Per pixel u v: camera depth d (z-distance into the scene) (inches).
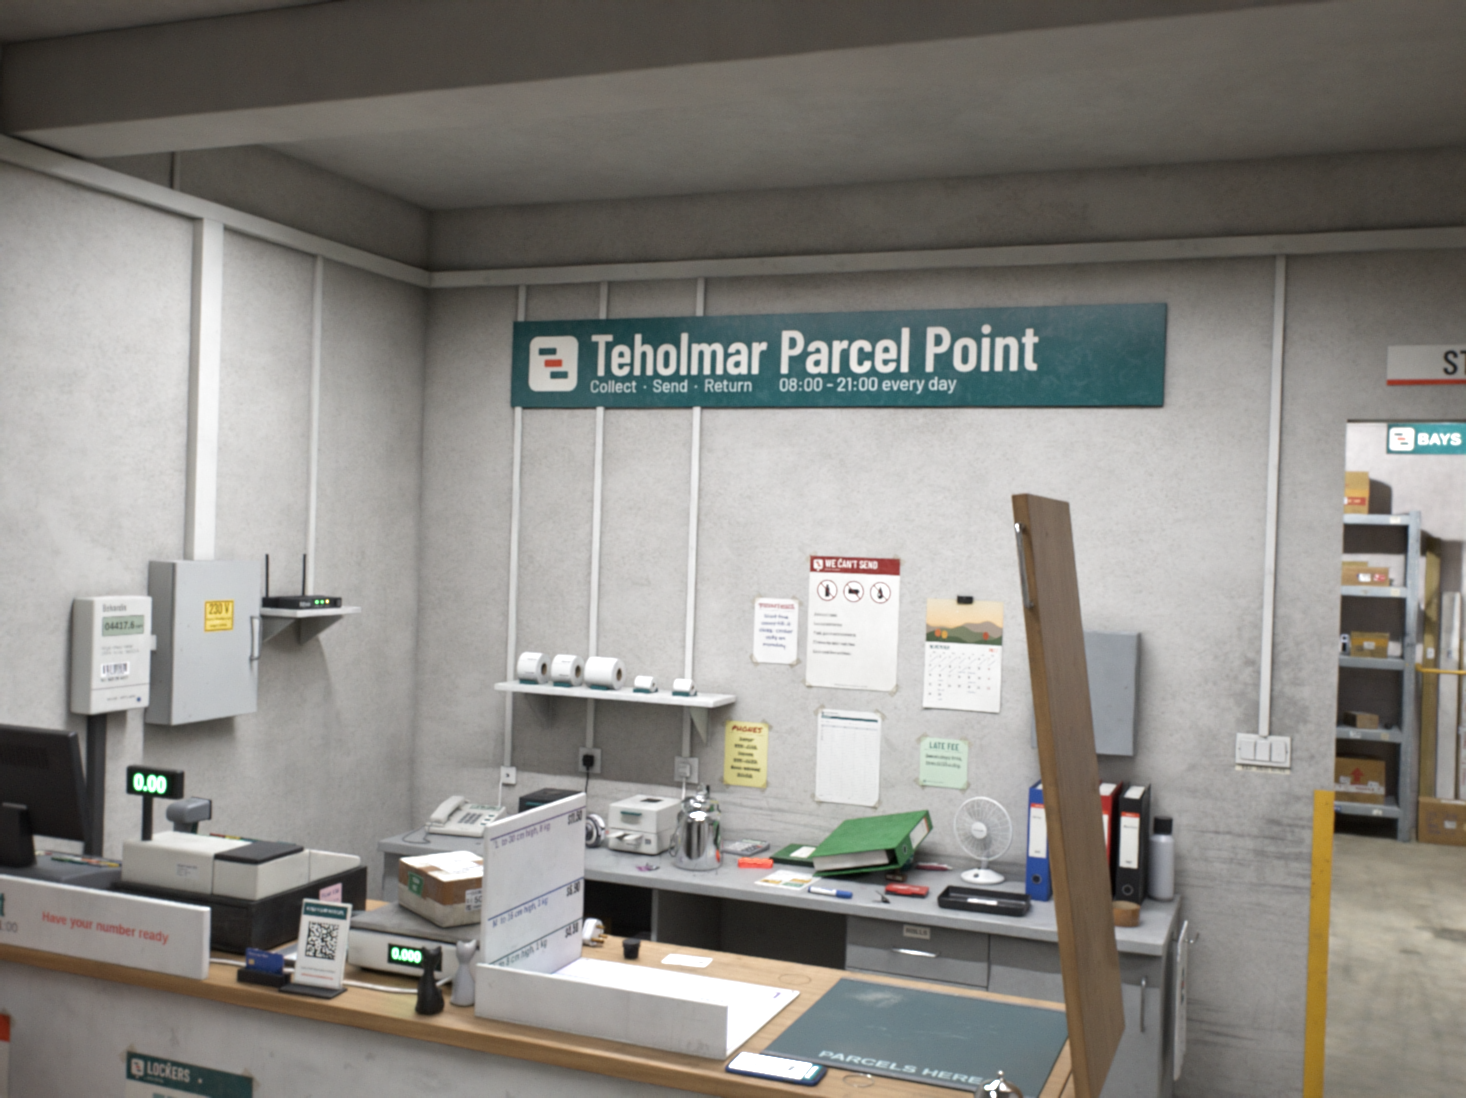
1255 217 161.74
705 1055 91.09
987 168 169.72
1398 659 352.43
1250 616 161.83
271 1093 102.06
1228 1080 162.58
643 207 190.15
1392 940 258.39
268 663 174.15
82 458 146.65
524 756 196.67
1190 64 130.97
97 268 147.61
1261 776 161.35
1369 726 353.95
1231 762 162.55
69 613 145.77
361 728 191.88
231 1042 103.39
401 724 200.41
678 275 186.51
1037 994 149.14
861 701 178.80
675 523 188.31
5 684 138.86
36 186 140.24
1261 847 161.34
